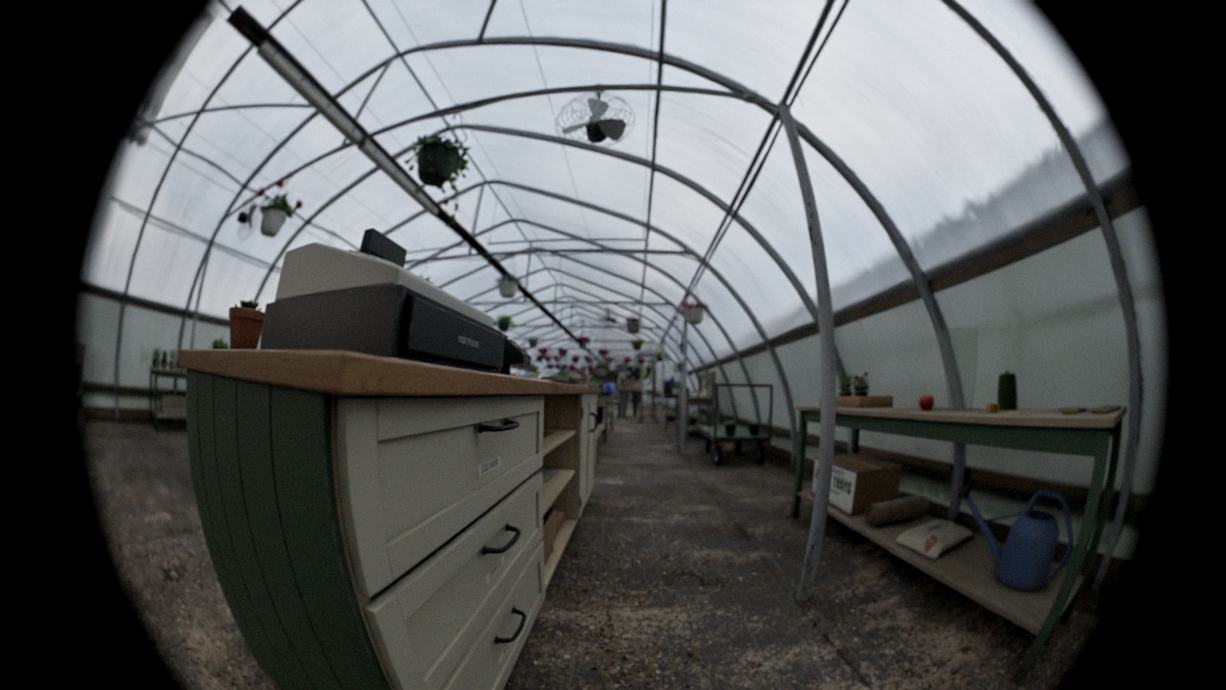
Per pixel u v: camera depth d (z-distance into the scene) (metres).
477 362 0.566
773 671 0.653
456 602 0.435
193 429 0.254
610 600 1.142
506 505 0.700
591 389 2.014
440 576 0.394
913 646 0.524
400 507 0.341
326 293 0.362
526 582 0.797
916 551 0.872
